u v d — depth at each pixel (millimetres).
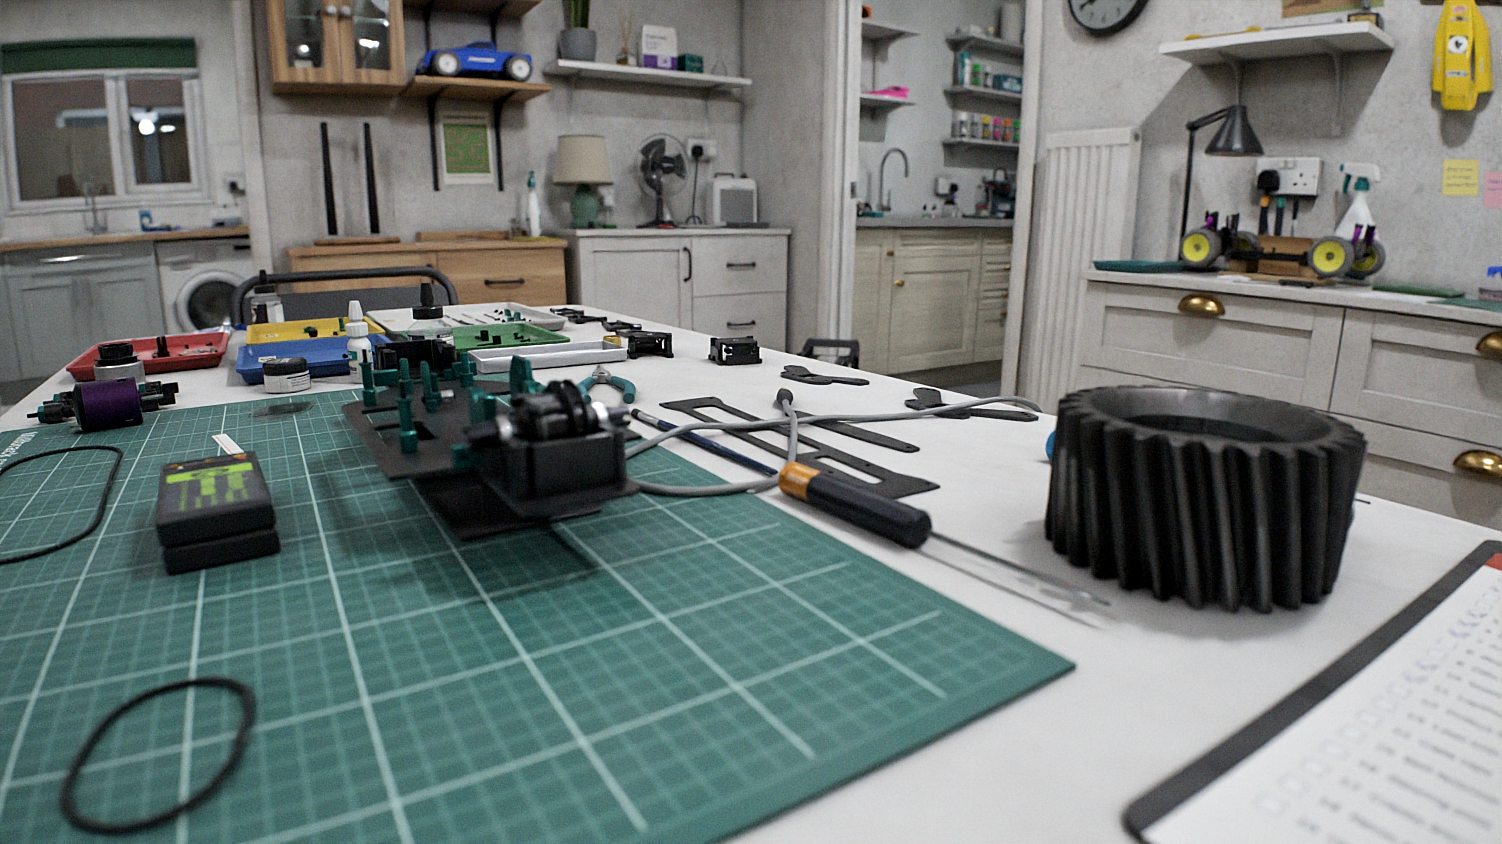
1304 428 310
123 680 226
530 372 376
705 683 235
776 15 3289
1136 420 354
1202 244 1582
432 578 304
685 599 287
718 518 366
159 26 4238
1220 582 277
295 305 1452
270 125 2627
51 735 195
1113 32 2027
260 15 2522
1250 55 1690
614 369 759
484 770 195
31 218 4095
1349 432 287
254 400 617
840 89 3049
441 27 2856
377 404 450
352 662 243
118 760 189
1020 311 2442
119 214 4359
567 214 3292
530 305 2885
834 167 3120
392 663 243
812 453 473
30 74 3894
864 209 3735
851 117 3093
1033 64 2258
